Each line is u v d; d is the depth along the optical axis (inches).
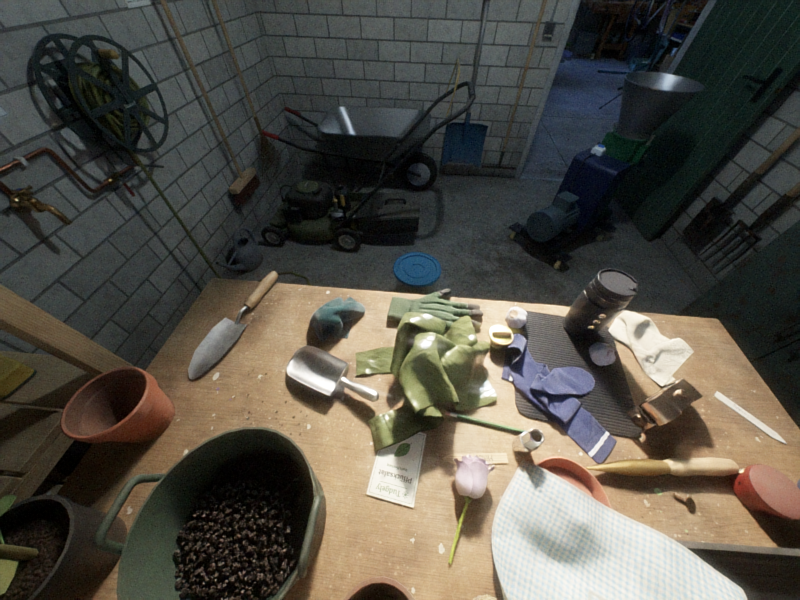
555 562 16.33
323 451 20.06
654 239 90.05
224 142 70.38
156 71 54.33
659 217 84.71
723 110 68.60
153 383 19.08
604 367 24.38
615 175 67.77
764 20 61.49
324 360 23.84
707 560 16.66
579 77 208.41
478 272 79.39
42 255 40.17
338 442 20.44
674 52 198.27
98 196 46.44
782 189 60.50
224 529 14.46
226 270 78.19
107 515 11.90
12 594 12.82
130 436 18.46
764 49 61.04
